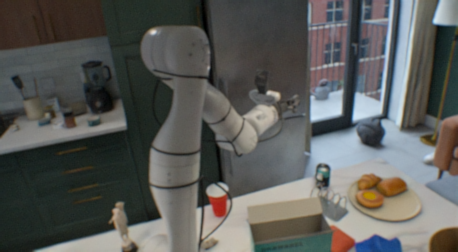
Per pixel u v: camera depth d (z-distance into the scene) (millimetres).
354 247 956
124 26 1838
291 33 2090
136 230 1101
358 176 1305
